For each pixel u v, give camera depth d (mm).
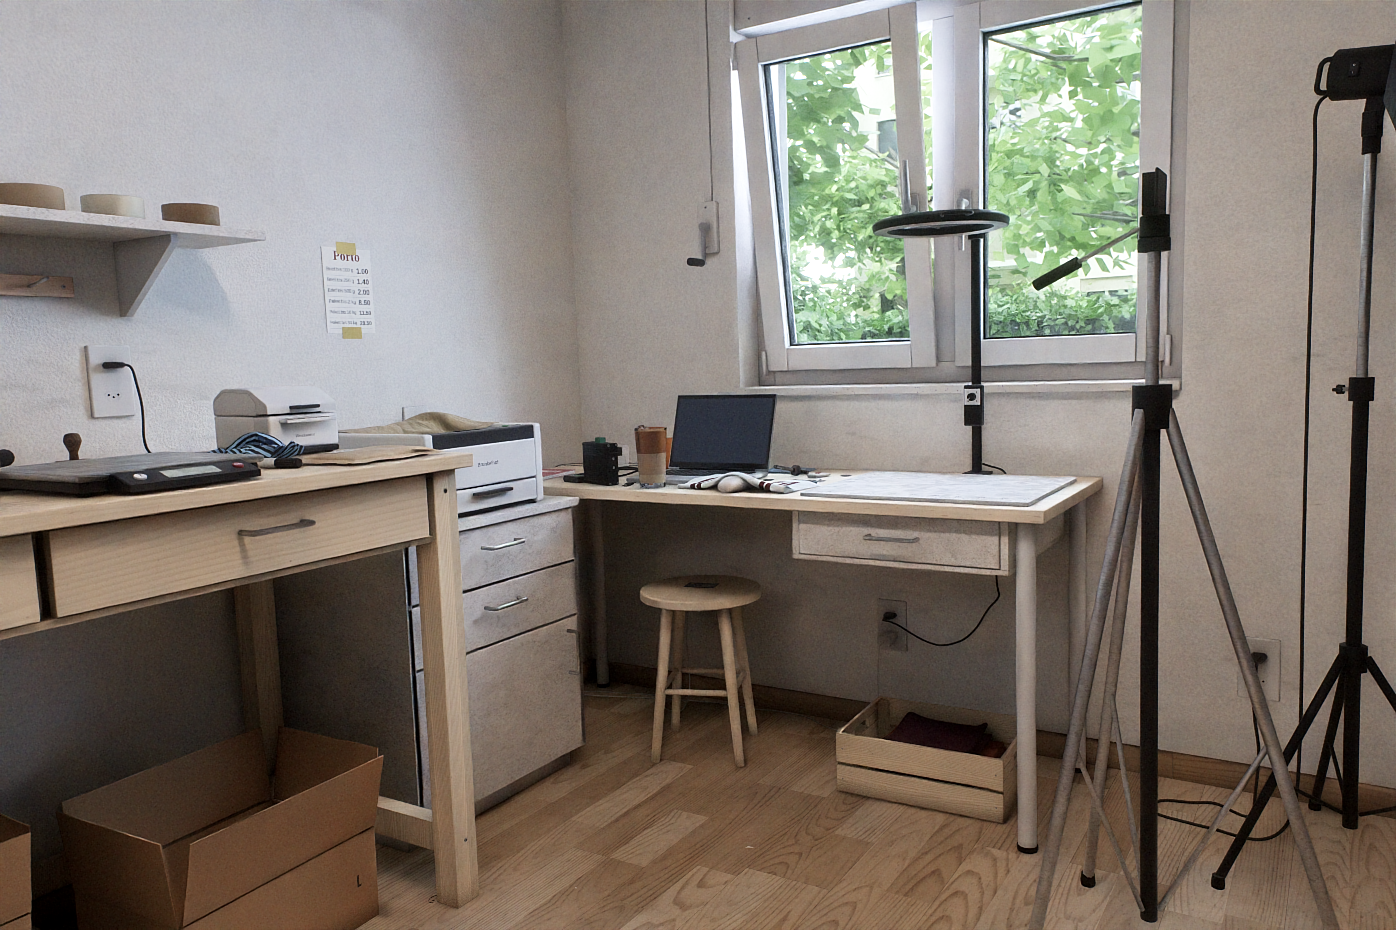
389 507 1882
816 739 2887
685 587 2806
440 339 2892
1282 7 2283
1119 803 2432
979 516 2150
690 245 3137
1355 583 2037
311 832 1887
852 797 2506
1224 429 2426
